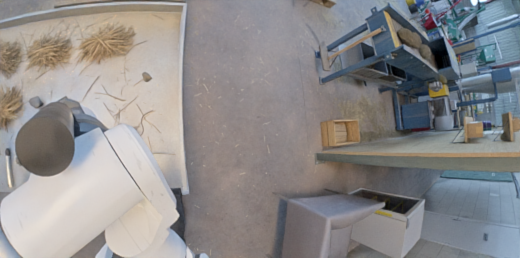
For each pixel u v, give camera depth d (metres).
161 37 0.569
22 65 0.330
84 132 0.125
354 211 1.008
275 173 1.602
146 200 0.156
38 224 0.054
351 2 2.422
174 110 0.579
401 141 1.737
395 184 2.490
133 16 0.524
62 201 0.069
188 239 1.253
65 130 0.066
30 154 0.051
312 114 1.820
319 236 0.927
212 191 1.371
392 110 2.559
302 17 1.902
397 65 1.320
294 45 1.806
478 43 6.475
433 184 3.467
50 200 0.064
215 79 1.447
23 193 0.056
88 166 0.086
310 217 1.029
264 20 1.684
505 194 1.642
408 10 3.916
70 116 0.096
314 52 1.914
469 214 1.729
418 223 1.228
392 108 2.565
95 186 0.085
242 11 1.593
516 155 0.348
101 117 0.475
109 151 0.098
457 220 1.743
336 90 2.001
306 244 1.002
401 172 2.597
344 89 2.064
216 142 1.414
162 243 0.159
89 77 0.459
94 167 0.088
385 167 2.358
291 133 1.699
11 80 0.308
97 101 0.471
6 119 0.292
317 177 1.792
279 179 1.614
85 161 0.087
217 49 1.469
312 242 0.962
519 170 0.329
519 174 1.938
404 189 2.645
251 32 1.613
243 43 1.571
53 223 0.061
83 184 0.081
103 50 0.455
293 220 1.177
